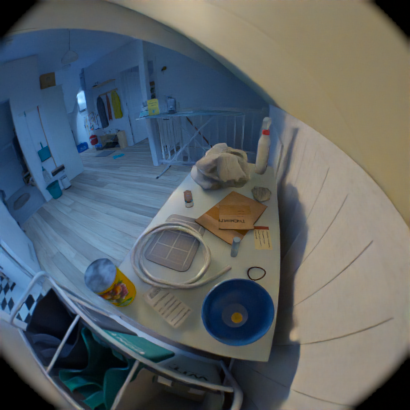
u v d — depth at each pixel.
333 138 0.184
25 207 1.718
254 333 0.192
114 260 1.110
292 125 0.489
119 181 2.186
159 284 0.296
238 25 0.088
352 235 0.141
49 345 0.178
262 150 0.616
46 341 0.184
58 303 0.338
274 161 0.902
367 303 0.072
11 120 1.335
